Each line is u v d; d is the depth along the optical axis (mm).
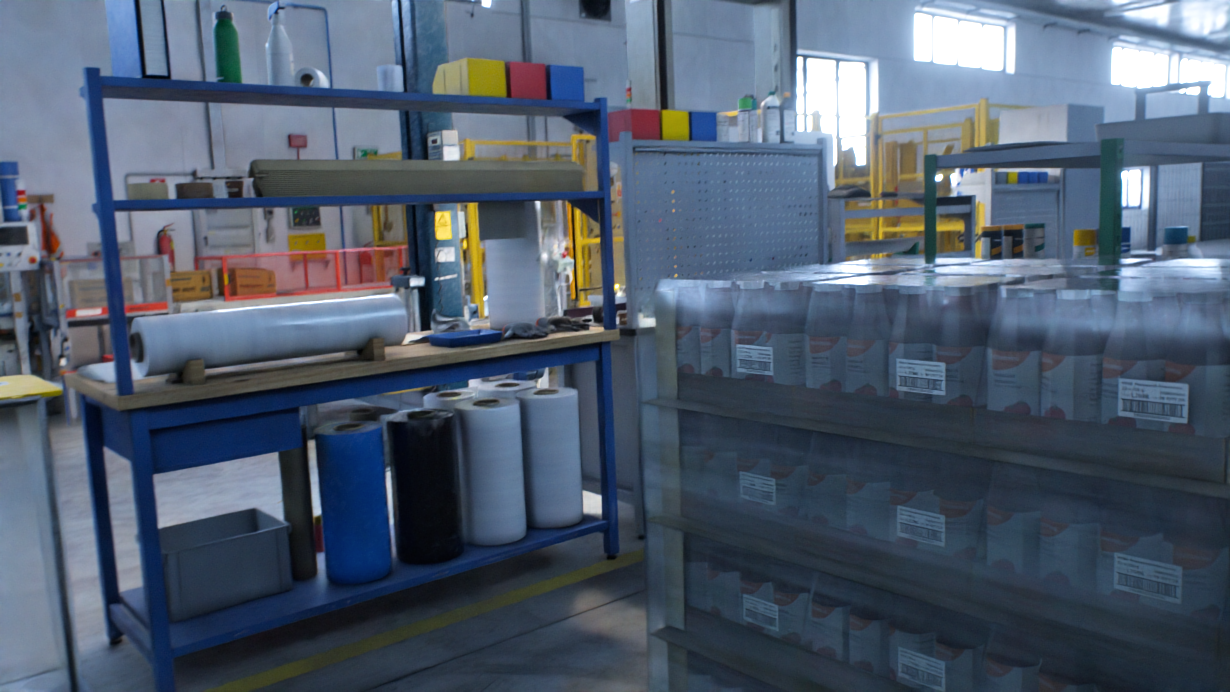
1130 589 1180
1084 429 1201
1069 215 6137
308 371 2968
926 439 1358
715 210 4183
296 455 3256
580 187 3637
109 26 2791
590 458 4337
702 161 4113
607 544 3829
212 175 10369
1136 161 2775
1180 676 1100
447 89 3371
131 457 2709
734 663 1648
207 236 10283
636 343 3951
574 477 3746
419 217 5471
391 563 3326
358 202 3037
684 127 4074
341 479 3178
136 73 2640
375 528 3238
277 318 2962
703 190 4129
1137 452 1157
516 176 3453
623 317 4012
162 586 2761
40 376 7740
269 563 3154
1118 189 2271
